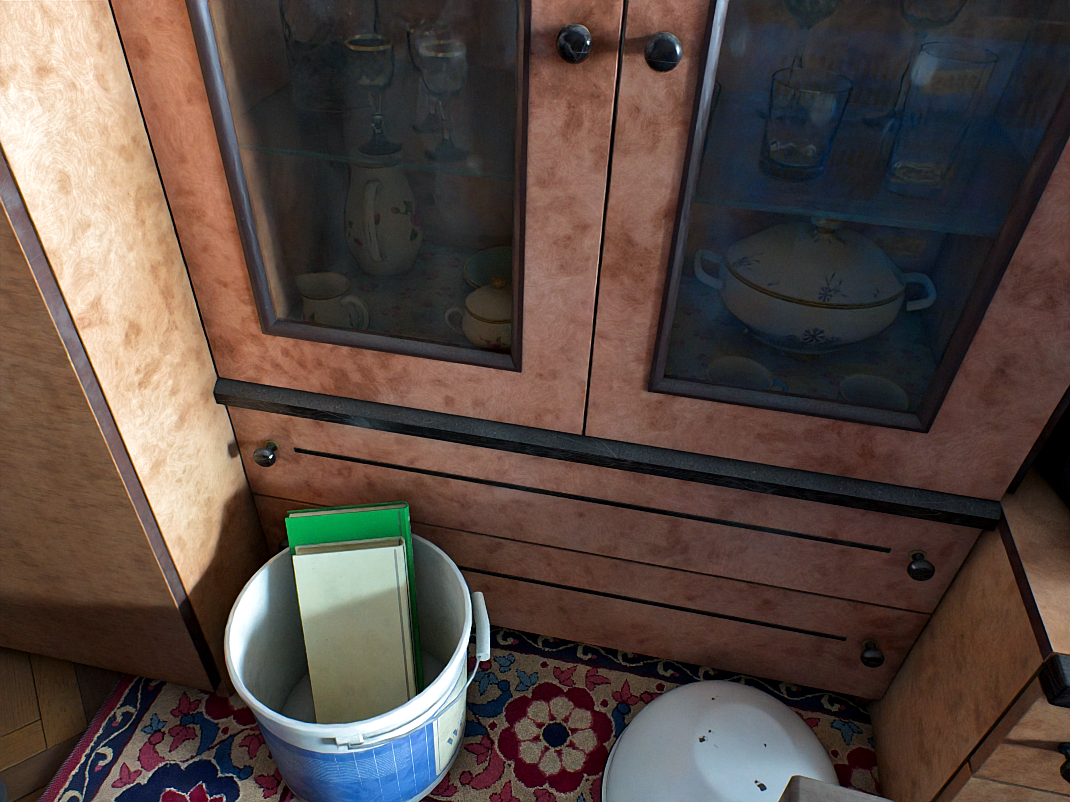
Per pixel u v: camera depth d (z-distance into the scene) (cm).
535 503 96.9
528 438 88.8
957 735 84.3
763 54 96.5
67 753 104.3
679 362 100.3
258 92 90.2
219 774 102.2
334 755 85.8
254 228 80.3
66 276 67.9
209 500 96.9
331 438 96.9
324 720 103.1
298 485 103.9
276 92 94.1
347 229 109.0
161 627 97.7
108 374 75.1
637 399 83.5
